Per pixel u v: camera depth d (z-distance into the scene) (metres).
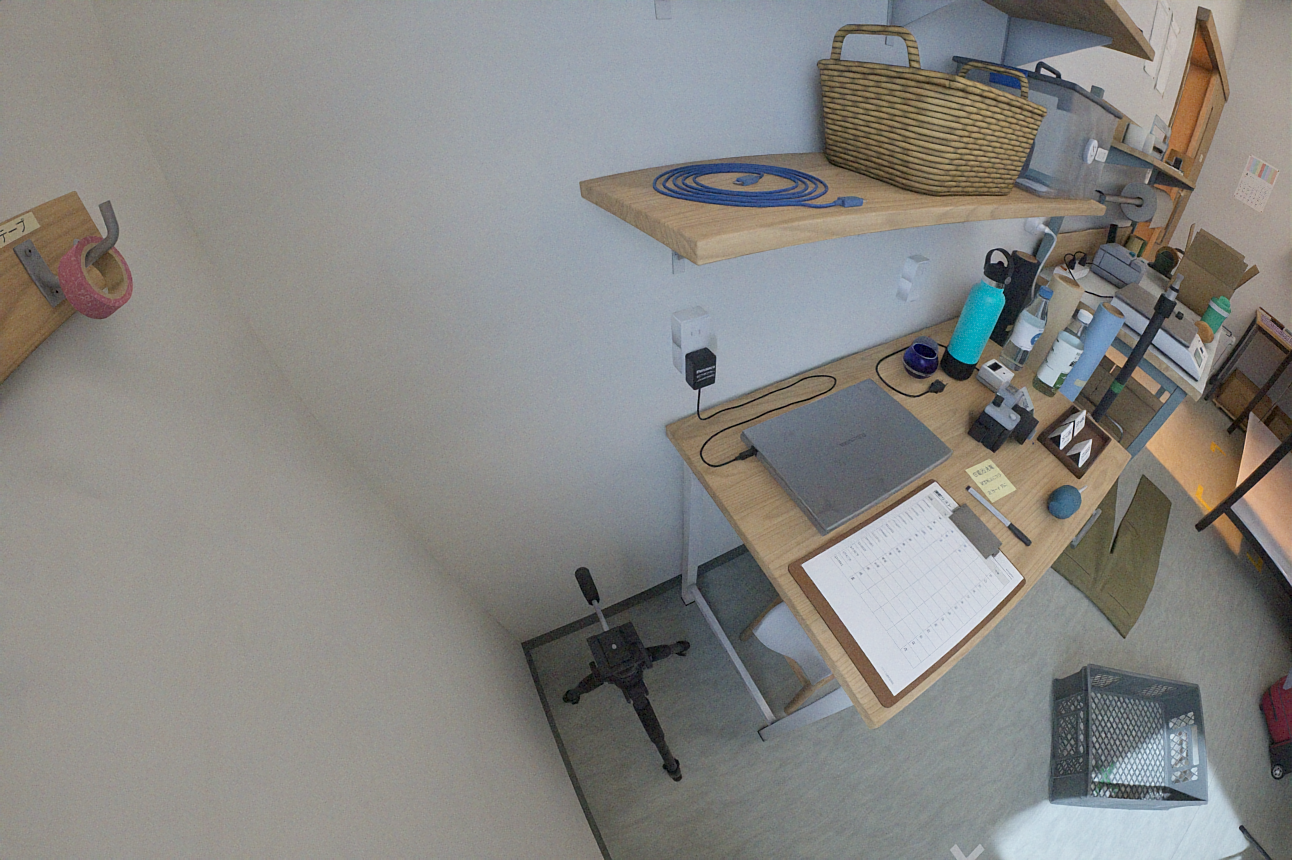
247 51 0.184
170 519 0.192
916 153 0.306
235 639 0.215
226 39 0.167
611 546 0.982
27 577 0.081
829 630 0.482
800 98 0.411
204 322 0.273
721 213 0.294
